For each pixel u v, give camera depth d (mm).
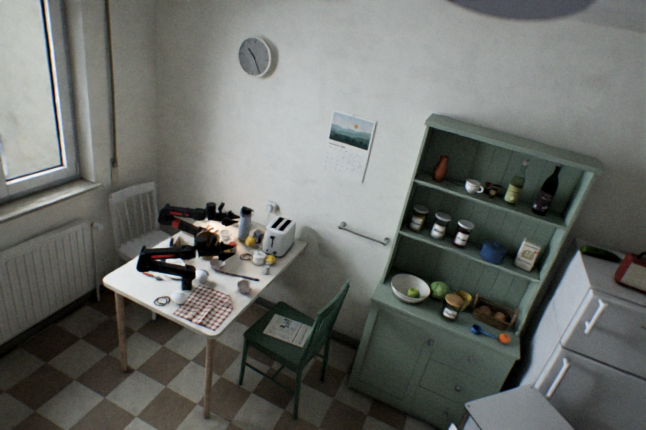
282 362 2490
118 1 2598
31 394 2428
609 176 2187
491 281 2613
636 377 1881
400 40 2350
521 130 2273
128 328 3001
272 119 2844
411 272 2811
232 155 3080
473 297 2700
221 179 3199
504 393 1967
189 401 2580
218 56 2833
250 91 2833
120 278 2362
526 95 2204
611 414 1983
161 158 3364
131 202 3274
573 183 2236
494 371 2383
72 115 2696
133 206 3135
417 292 2515
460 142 2389
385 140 2590
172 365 2792
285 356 2466
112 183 3018
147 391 2585
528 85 2184
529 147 2093
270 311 2787
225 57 2816
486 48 2199
